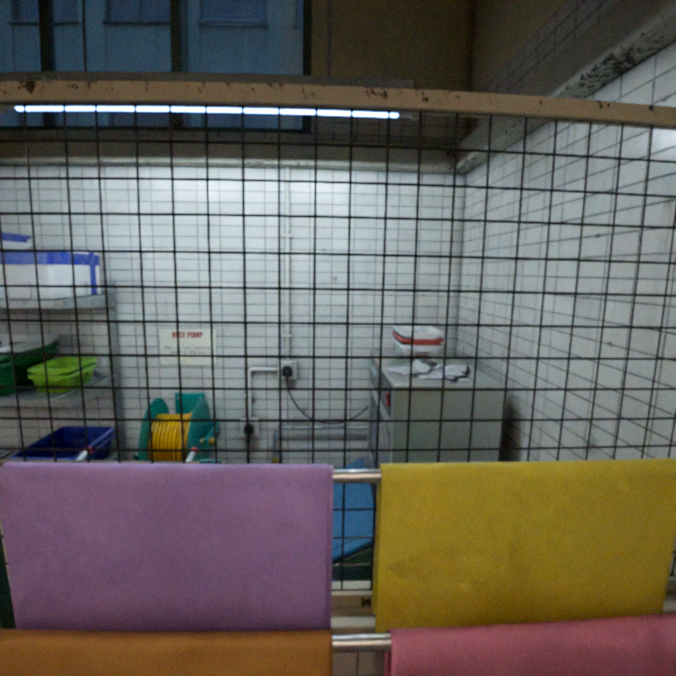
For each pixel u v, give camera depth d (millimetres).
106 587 544
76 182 1811
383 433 1643
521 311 1371
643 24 737
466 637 484
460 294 1957
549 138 1198
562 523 562
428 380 1407
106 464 537
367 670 670
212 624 557
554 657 483
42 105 564
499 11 1516
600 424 977
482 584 569
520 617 579
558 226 1157
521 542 564
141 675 463
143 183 1825
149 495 527
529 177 1317
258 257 1901
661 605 591
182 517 534
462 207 1907
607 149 952
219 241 1881
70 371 1616
